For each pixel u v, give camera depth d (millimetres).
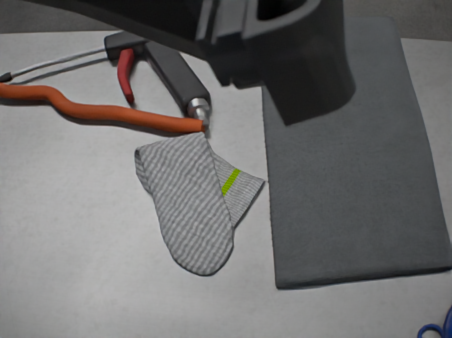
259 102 629
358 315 502
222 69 83
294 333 498
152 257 545
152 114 613
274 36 75
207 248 540
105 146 614
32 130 633
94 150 613
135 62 673
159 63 640
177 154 577
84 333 510
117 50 663
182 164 575
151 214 569
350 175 568
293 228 544
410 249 522
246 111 624
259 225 555
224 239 543
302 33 75
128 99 631
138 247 552
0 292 536
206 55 81
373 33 661
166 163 575
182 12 129
